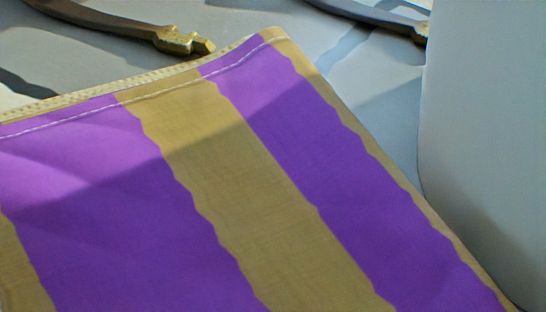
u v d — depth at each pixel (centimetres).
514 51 33.7
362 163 39.0
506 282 37.7
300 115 40.9
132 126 41.0
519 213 36.1
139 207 38.5
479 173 36.9
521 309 37.8
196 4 47.6
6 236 37.4
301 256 37.3
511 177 35.7
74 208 38.3
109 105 42.3
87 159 39.9
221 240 37.6
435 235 36.5
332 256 37.2
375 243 37.1
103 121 41.4
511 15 33.3
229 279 36.6
